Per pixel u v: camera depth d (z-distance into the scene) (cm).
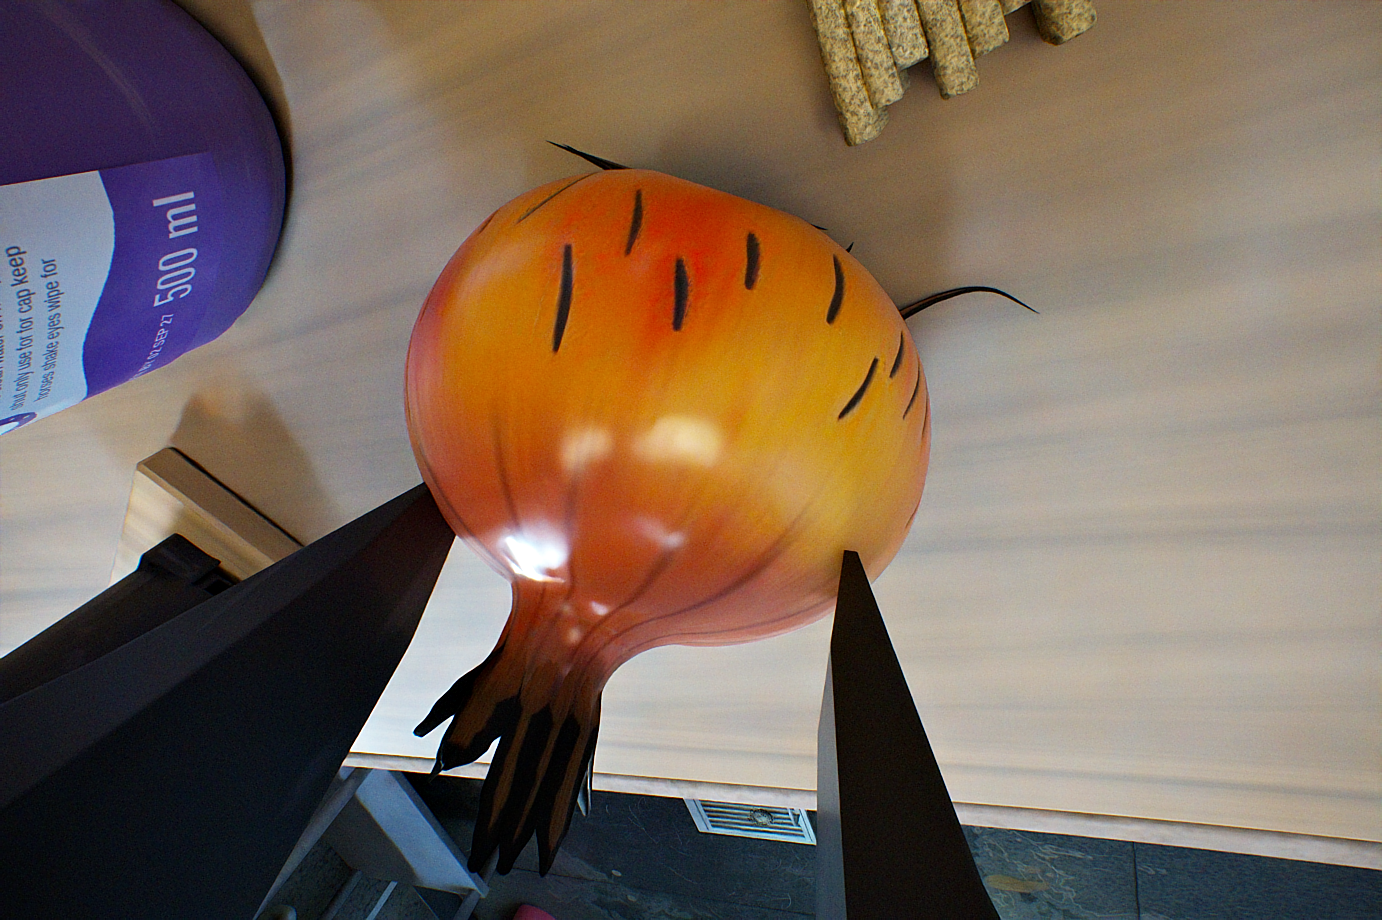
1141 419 12.1
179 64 12.2
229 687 6.8
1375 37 8.8
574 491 7.3
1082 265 11.1
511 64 12.1
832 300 7.8
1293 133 9.5
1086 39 9.6
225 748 7.0
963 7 8.5
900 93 9.1
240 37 13.4
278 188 14.3
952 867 5.0
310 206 15.0
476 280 7.7
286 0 12.8
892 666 6.6
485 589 20.0
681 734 20.8
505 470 7.5
